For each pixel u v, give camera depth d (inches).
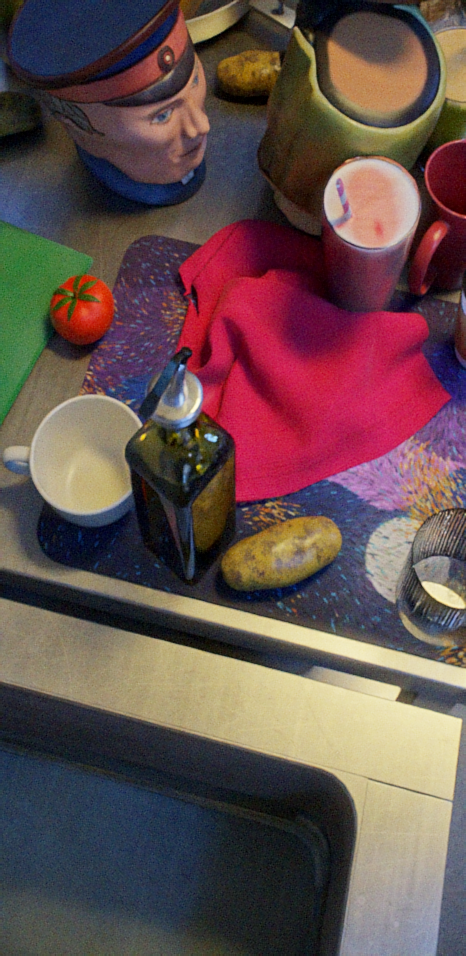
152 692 29.76
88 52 32.02
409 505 32.47
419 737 29.40
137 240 36.74
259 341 33.00
